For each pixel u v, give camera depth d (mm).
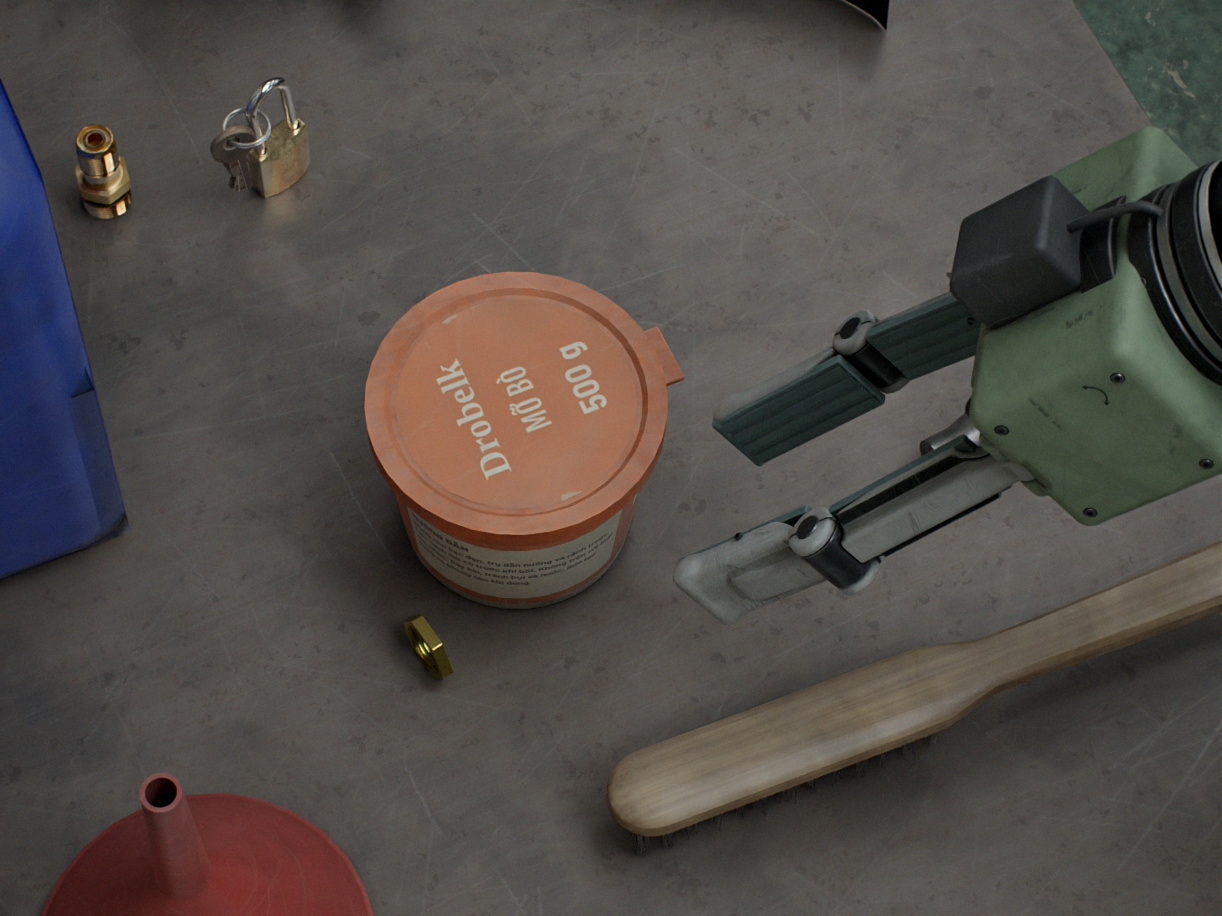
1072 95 1245
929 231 1211
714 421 1026
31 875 1071
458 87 1242
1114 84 1248
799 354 1182
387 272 1197
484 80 1243
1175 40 2317
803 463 1158
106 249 1200
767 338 1185
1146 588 1091
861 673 1076
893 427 1166
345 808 1086
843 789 1093
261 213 1210
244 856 1010
